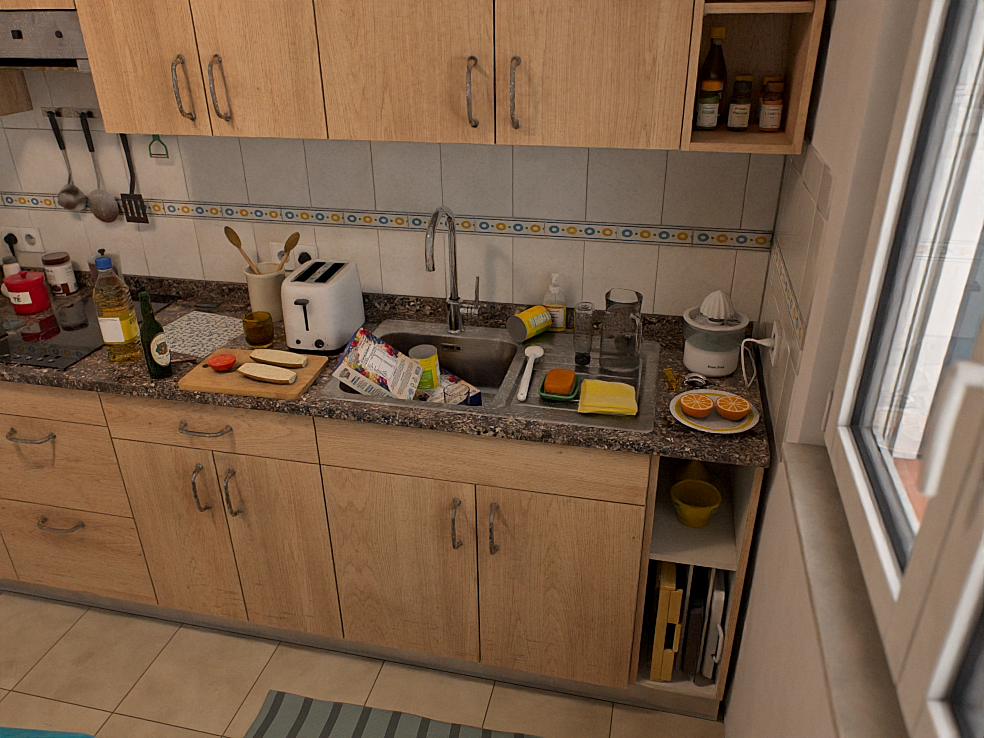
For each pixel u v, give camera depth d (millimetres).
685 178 1935
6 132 2339
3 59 2095
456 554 1918
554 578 1879
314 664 2235
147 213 2351
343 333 2032
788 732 1249
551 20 1544
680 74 1533
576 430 1672
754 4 1460
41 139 2321
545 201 2045
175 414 1926
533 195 2045
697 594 1923
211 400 1851
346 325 2044
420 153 2066
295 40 1682
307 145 2130
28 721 2075
